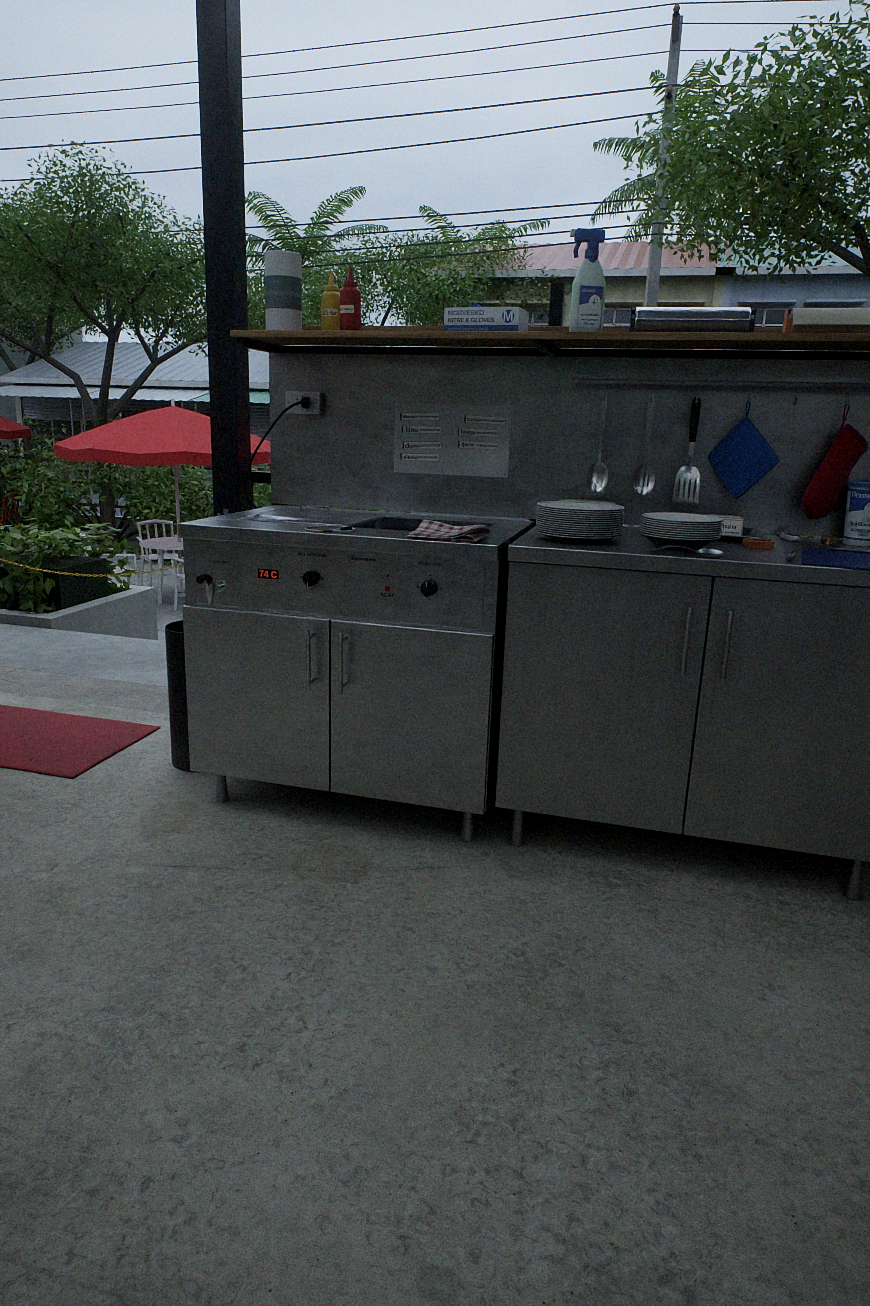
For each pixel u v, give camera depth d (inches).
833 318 84.21
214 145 102.80
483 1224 49.17
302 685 91.93
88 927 76.25
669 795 85.63
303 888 83.75
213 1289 45.00
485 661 85.66
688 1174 52.93
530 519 110.51
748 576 77.65
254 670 93.07
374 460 108.73
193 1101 57.29
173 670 107.08
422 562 85.72
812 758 80.95
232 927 76.96
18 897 80.57
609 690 84.59
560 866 89.58
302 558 89.15
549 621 84.47
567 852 92.58
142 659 160.55
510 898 83.20
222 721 95.82
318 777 94.28
